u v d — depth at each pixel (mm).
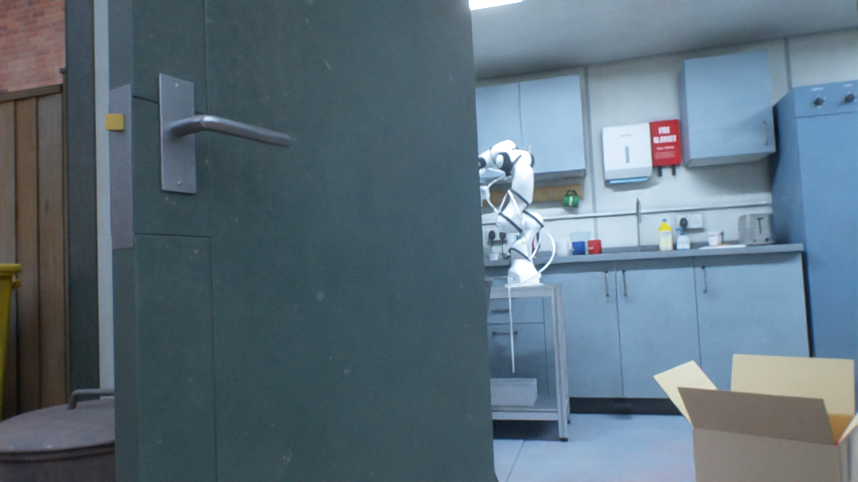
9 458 1070
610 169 3817
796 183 3204
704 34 3577
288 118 860
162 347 663
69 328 1747
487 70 4028
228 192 757
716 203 3759
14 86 6994
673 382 2032
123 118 658
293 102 871
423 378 1125
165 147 679
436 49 1258
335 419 903
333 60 958
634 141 3783
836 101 3103
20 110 1999
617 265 3353
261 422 778
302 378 848
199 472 693
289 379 826
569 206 3931
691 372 2181
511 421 3317
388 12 1107
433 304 1176
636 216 3813
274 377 803
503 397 3022
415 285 1124
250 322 773
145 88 667
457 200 1293
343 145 965
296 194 863
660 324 3279
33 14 6954
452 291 1246
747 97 3459
